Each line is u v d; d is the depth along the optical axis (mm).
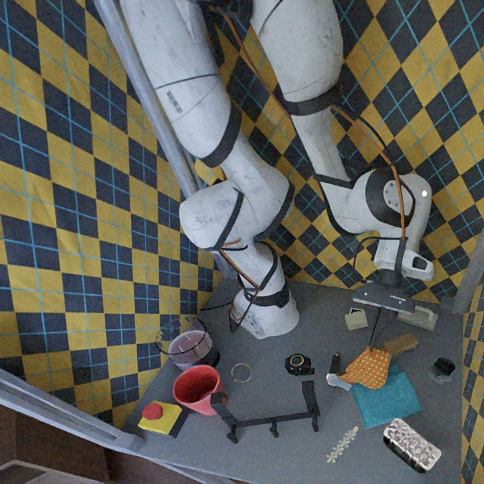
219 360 786
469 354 750
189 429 679
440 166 600
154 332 724
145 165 609
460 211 670
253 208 550
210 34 395
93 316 565
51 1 406
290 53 355
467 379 727
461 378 775
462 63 464
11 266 426
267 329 812
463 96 499
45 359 495
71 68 447
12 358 449
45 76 418
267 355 799
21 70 392
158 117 586
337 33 360
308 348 815
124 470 1307
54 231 472
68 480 1022
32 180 430
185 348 730
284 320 813
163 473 1305
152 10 353
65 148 462
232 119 461
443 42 448
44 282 472
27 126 411
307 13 331
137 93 556
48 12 405
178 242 744
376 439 679
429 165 602
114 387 641
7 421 894
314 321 869
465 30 433
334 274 909
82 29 449
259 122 594
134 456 1342
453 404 732
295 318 849
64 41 431
